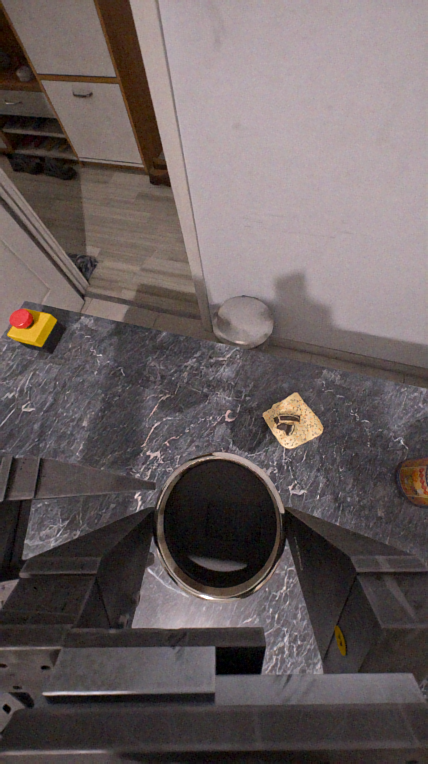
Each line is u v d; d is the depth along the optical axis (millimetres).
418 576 87
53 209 1926
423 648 79
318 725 56
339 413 467
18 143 2138
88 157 1989
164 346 544
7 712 353
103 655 65
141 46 504
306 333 1224
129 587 120
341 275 868
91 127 1788
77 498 451
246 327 994
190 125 607
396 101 481
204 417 484
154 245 1716
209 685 61
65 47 1449
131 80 1590
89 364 543
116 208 1875
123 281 1629
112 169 2040
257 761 55
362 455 439
